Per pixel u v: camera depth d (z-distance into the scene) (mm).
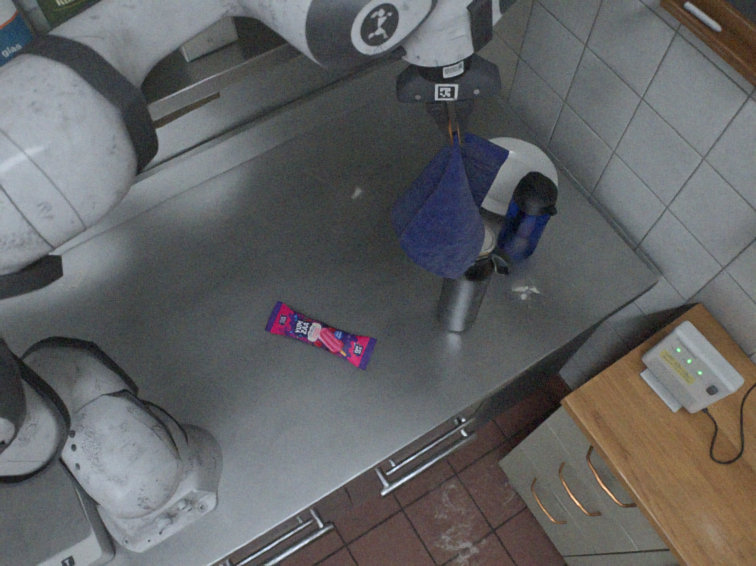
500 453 1871
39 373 558
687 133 958
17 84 321
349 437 1012
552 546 1744
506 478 1836
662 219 1113
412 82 572
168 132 1110
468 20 478
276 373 1063
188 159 1168
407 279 1145
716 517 946
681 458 991
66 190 333
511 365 1068
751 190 897
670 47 902
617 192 1194
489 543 1750
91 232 1174
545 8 1112
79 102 330
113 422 641
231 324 1105
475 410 1379
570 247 1176
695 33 778
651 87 979
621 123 1086
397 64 1288
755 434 1007
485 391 1047
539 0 1113
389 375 1061
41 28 759
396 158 1273
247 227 1198
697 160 966
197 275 1150
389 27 415
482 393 1046
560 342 1087
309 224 1201
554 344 1086
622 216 1217
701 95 895
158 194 1199
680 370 970
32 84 322
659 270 1193
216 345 1086
